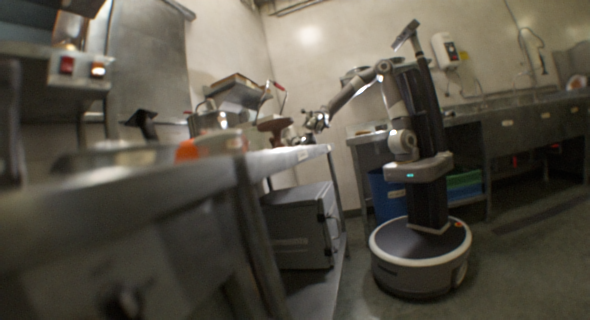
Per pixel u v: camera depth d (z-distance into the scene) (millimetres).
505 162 1491
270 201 1059
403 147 840
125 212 104
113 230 93
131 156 152
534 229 728
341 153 2095
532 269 505
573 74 705
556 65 972
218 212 223
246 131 695
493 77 1411
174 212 164
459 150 1439
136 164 158
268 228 1005
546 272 426
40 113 241
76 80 193
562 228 551
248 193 312
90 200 82
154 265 129
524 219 884
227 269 213
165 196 139
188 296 151
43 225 51
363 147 2014
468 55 1474
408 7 1598
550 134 779
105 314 72
